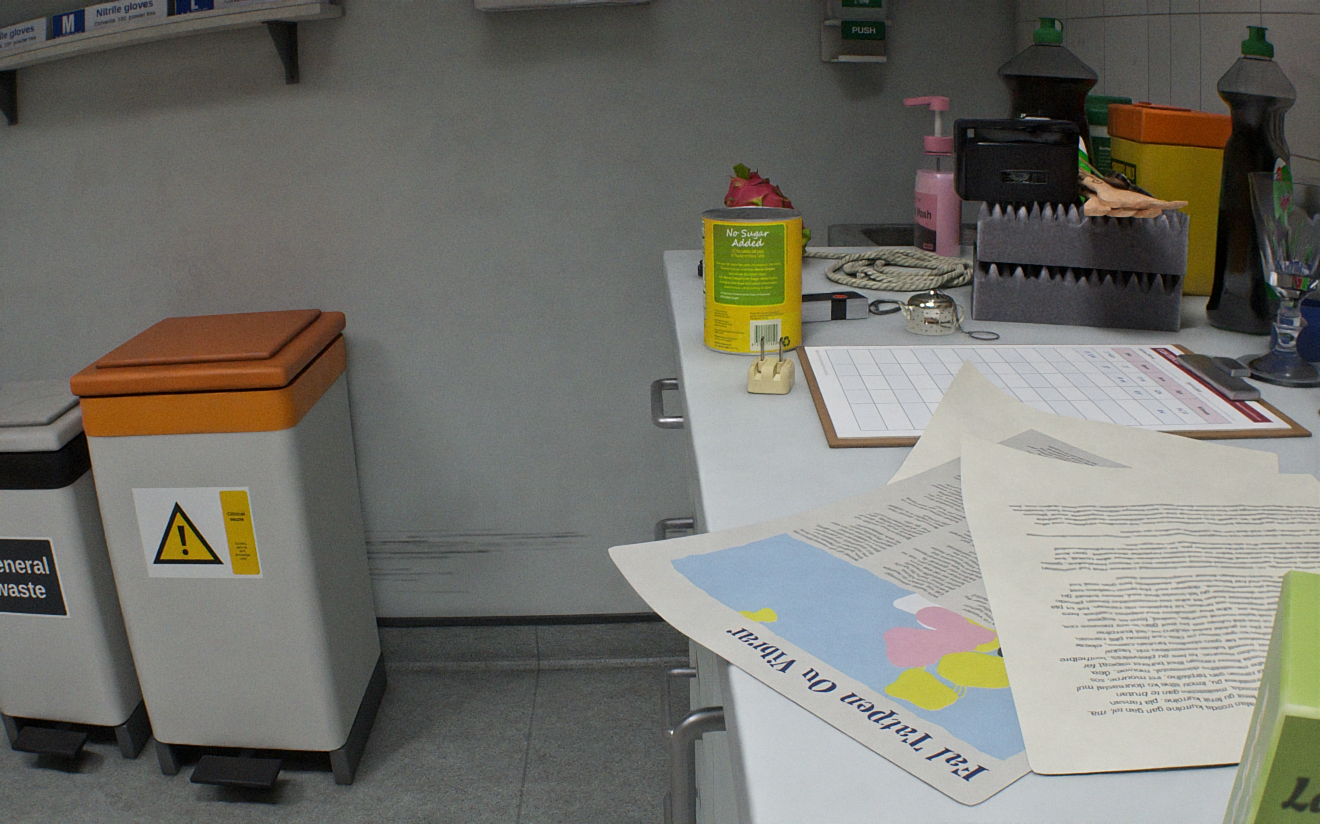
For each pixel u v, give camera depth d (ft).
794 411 2.322
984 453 1.907
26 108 5.881
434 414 6.572
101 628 5.651
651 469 6.723
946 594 1.506
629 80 6.046
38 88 5.850
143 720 6.065
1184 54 3.999
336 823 5.468
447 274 6.329
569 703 6.658
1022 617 1.427
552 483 6.727
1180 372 2.501
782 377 2.422
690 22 5.962
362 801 5.668
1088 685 1.250
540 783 5.869
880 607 1.478
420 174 6.153
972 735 1.180
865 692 1.279
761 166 6.215
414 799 5.705
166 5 5.347
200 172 6.080
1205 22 3.777
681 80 6.057
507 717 6.507
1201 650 1.300
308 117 6.023
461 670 7.030
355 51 5.926
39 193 6.048
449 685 6.857
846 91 6.104
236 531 5.292
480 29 5.926
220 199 6.135
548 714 6.540
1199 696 1.198
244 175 6.101
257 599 5.408
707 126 6.138
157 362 5.124
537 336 6.458
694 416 2.305
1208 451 2.010
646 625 7.032
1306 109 3.148
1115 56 4.683
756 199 3.892
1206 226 3.325
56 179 6.031
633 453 6.689
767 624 1.445
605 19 5.940
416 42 5.930
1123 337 2.889
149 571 5.343
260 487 5.231
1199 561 1.543
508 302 6.392
